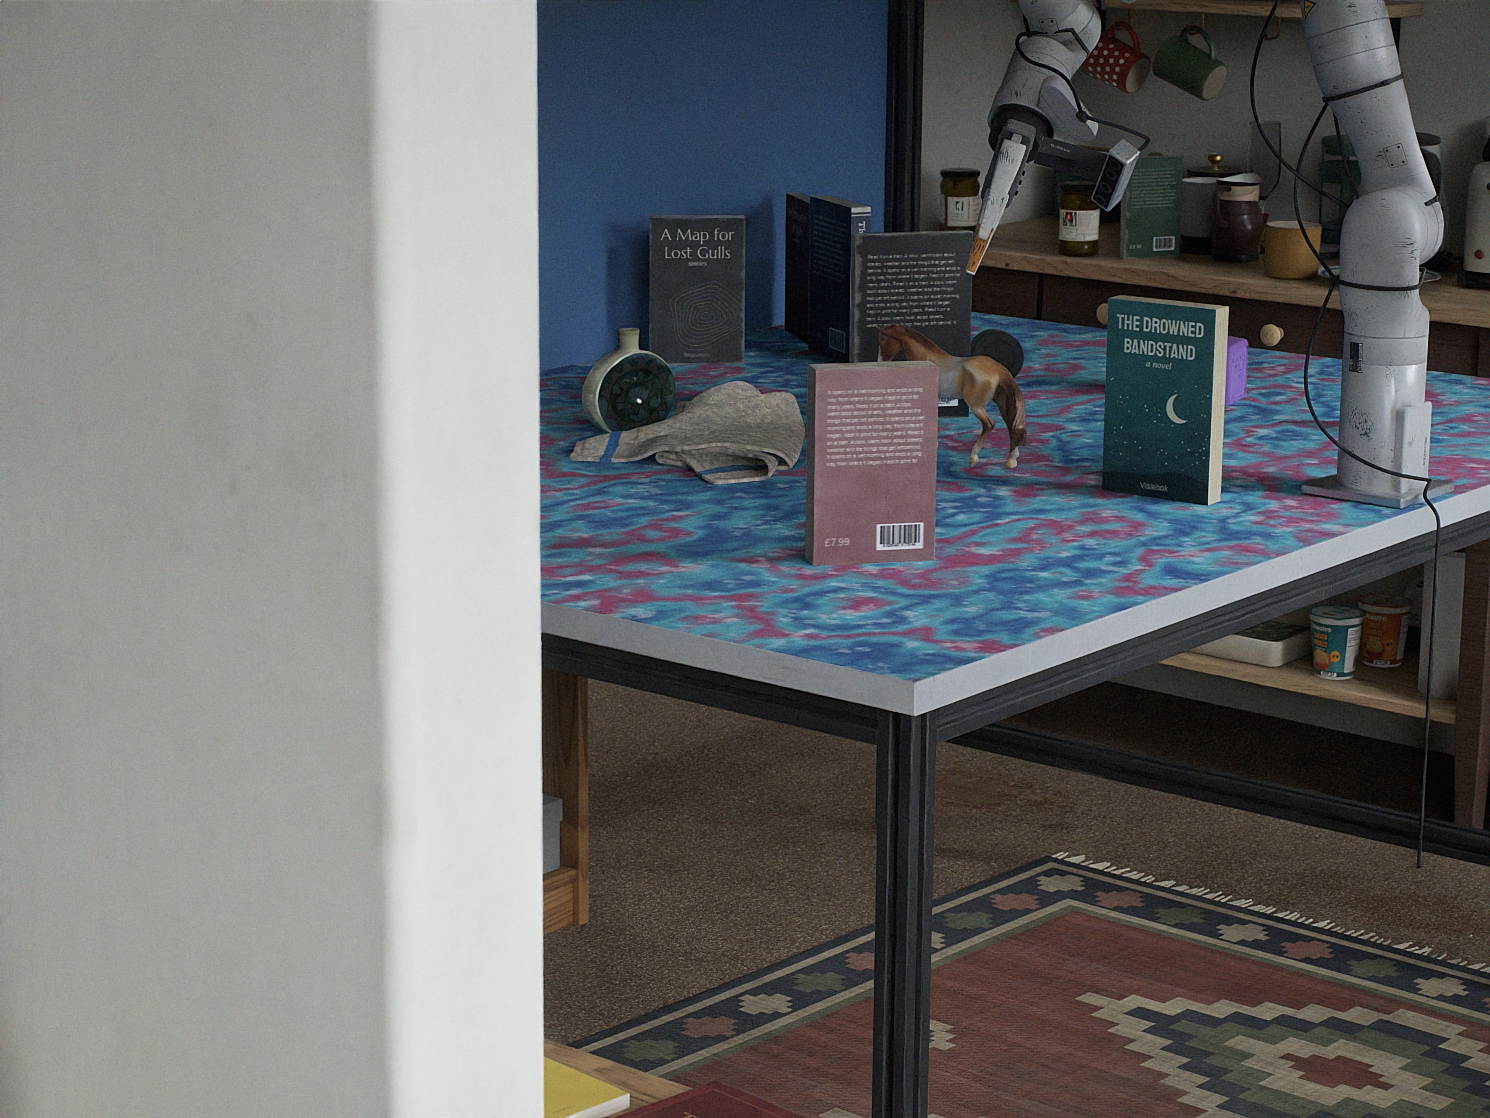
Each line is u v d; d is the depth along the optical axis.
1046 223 5.744
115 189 1.504
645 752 5.545
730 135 4.581
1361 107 3.547
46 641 1.599
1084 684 3.087
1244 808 4.662
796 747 5.581
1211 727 5.722
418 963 1.477
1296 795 4.610
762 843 5.072
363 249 1.403
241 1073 1.558
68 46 1.508
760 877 4.913
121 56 1.485
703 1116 1.989
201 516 1.505
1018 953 4.587
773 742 5.609
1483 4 5.314
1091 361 4.455
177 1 1.453
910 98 4.833
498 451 1.465
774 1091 4.093
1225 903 4.800
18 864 1.646
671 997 4.423
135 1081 1.614
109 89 1.495
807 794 5.321
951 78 5.606
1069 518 3.493
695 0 4.477
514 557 1.484
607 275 4.421
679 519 3.472
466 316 1.436
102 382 1.535
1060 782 5.397
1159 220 5.322
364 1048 1.495
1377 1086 4.125
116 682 1.568
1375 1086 4.125
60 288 1.543
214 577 1.506
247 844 1.525
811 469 3.258
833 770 5.452
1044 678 3.029
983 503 3.563
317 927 1.502
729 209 4.604
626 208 4.430
